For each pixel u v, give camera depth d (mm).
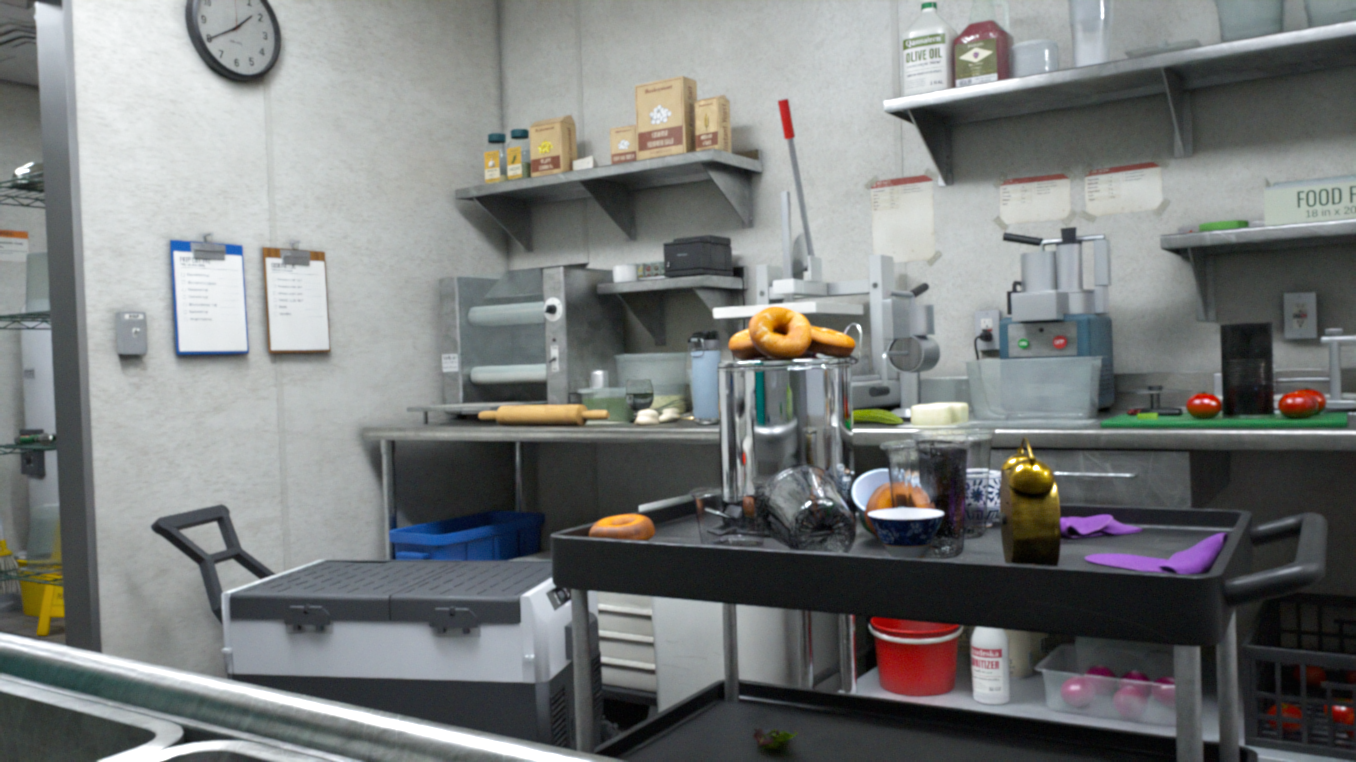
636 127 3661
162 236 3069
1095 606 1148
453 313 3838
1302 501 2836
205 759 508
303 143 3474
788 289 3175
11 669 651
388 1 3782
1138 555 1367
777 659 2867
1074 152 3111
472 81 4121
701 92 3767
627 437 3027
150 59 3049
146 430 3018
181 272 3094
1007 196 3216
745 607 2771
